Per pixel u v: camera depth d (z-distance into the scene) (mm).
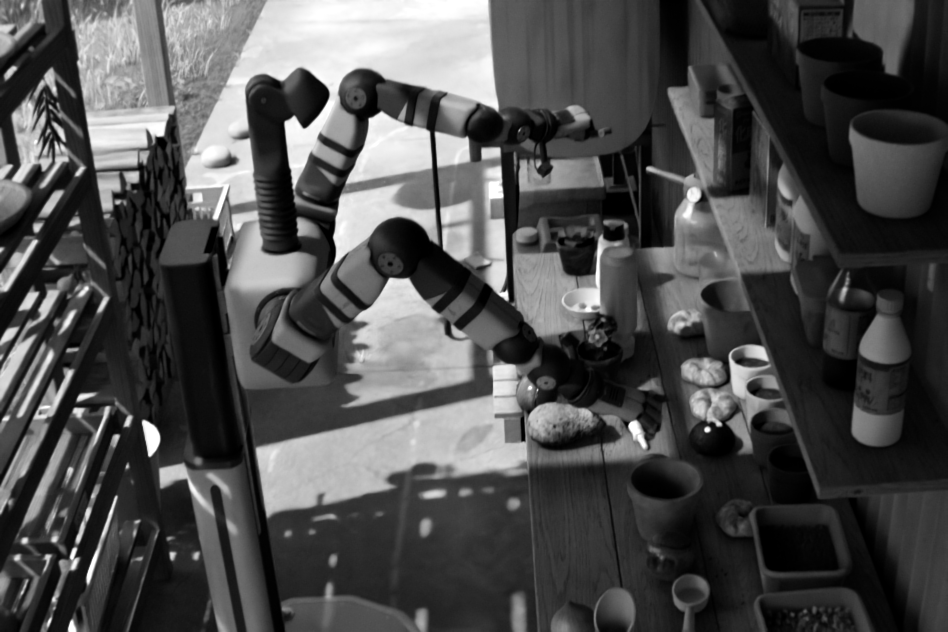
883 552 2202
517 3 4005
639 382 2723
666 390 2691
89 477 2981
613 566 2226
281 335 2155
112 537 3248
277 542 3638
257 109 2226
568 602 2057
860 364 1727
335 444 4041
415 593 3428
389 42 7492
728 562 2216
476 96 6636
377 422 4135
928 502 1929
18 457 3133
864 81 1791
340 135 2480
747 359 2679
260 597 2624
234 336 2311
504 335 2056
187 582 3503
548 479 2451
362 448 4016
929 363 1898
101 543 3117
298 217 2489
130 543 3394
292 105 2229
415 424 4115
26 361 2881
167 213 4300
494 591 3419
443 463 3928
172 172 4511
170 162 4434
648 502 2210
